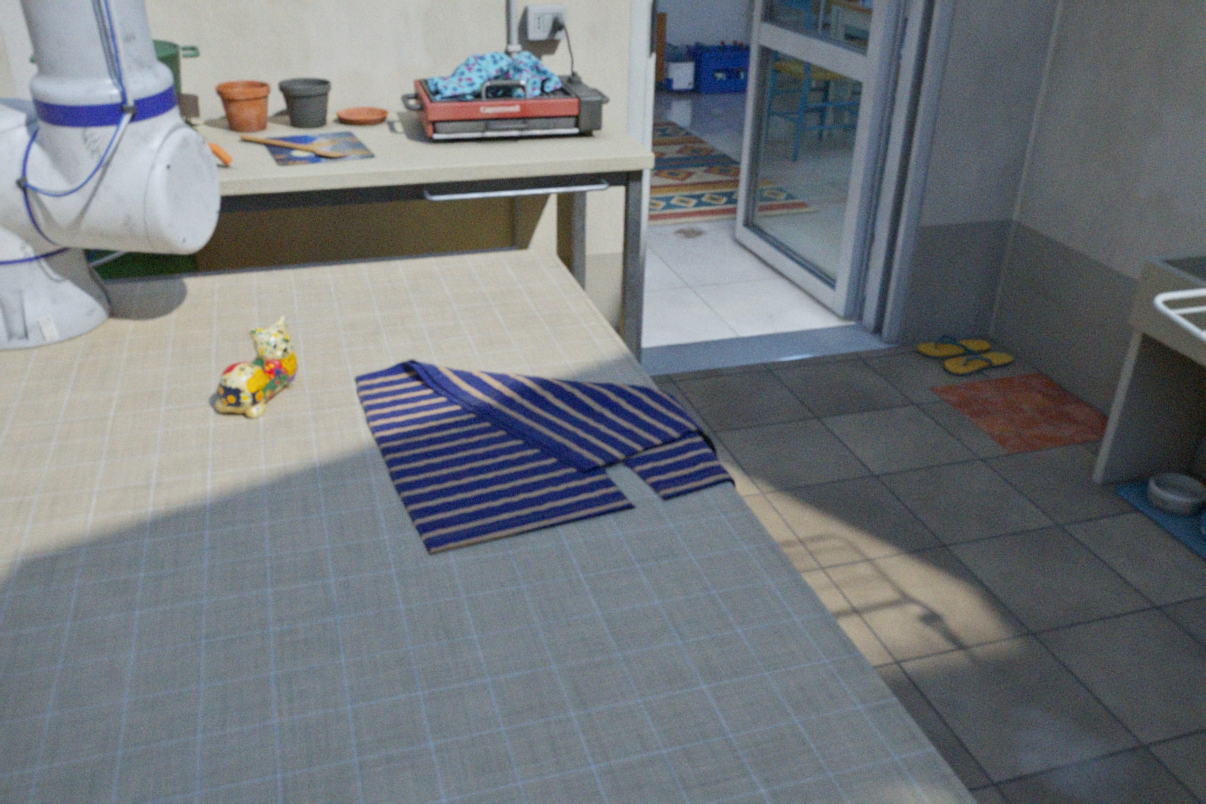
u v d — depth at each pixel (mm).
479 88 2369
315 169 2200
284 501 1056
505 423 1191
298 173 2171
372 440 1167
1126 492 2752
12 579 936
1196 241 2762
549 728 793
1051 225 3279
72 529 1005
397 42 2636
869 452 2913
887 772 762
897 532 2573
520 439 1166
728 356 3432
